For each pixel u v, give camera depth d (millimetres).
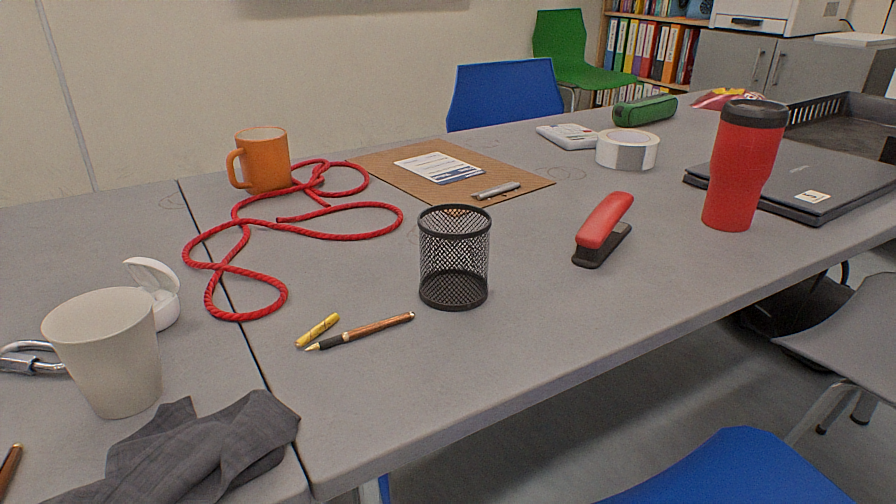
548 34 3251
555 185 953
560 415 1467
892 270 2149
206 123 2574
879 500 1240
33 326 588
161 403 488
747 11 2534
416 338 572
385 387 507
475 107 1651
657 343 592
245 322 596
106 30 2236
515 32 3232
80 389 458
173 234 783
